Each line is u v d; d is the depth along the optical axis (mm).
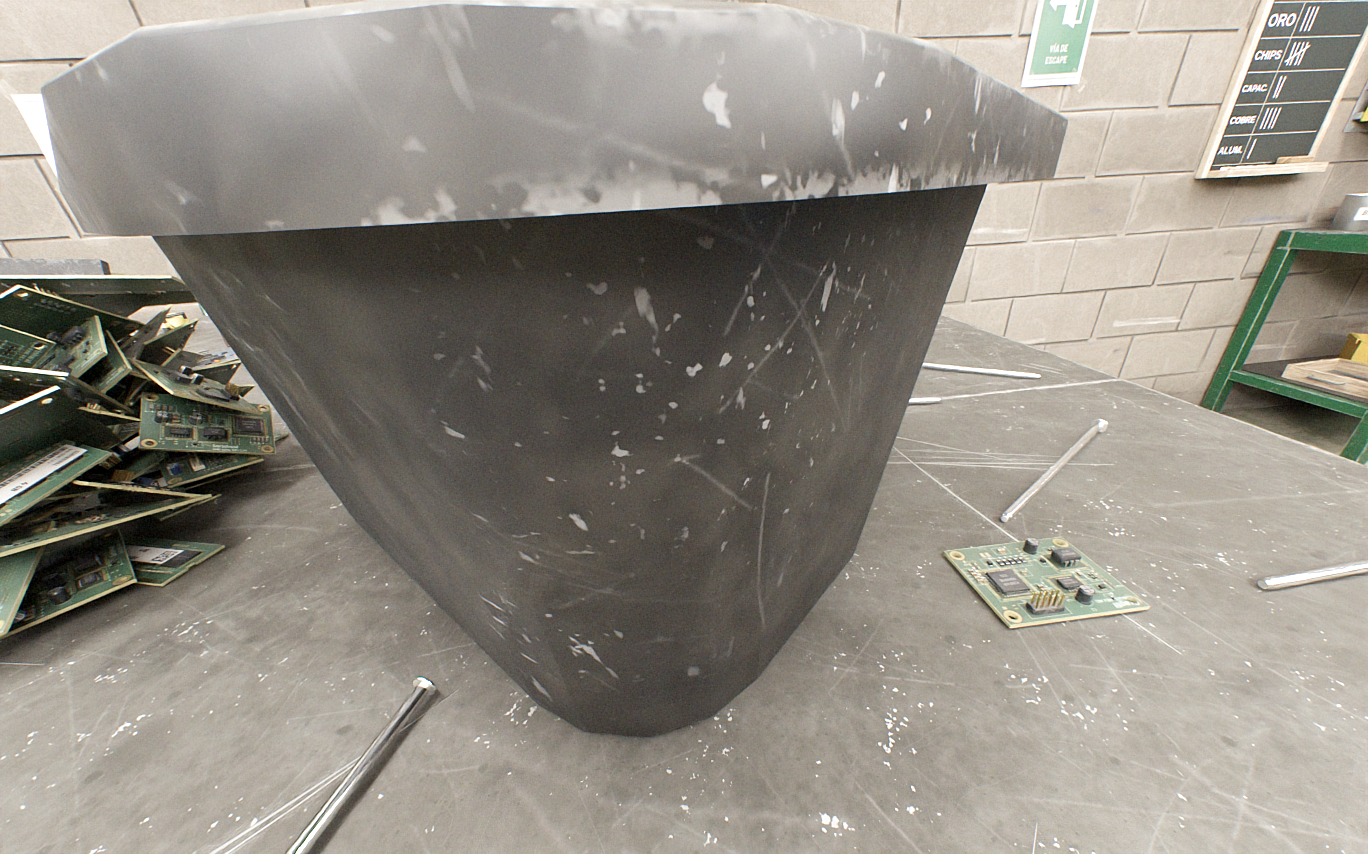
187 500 252
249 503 305
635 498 93
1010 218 1721
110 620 220
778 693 172
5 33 1178
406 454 100
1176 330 2034
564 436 81
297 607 222
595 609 113
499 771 153
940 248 145
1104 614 193
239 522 287
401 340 75
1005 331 1923
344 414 123
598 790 147
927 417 366
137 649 205
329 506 297
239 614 220
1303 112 1680
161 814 147
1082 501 263
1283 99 1651
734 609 132
